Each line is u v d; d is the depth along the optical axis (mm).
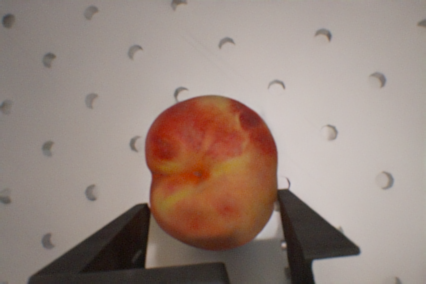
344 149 267
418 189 259
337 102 271
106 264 156
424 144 261
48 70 300
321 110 272
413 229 257
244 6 285
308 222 156
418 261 255
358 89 270
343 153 267
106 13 298
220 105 211
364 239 261
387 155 263
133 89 290
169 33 290
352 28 274
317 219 159
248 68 281
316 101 272
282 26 280
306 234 143
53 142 304
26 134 298
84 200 287
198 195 202
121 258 174
